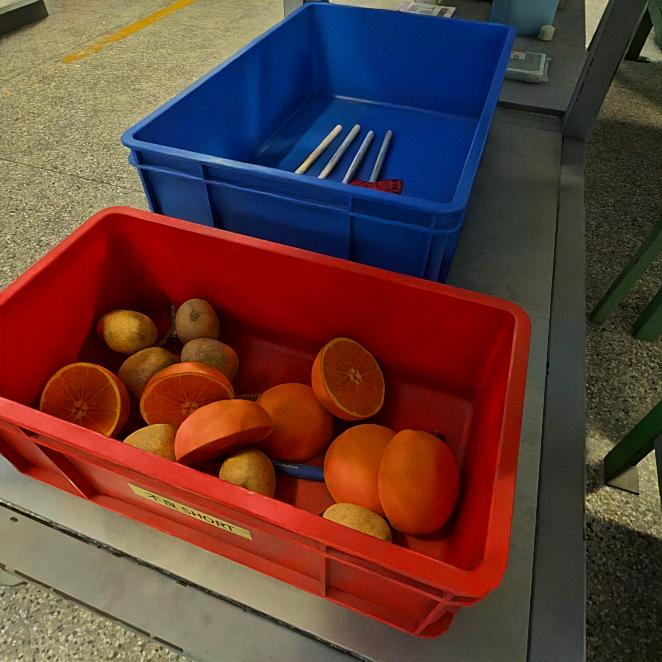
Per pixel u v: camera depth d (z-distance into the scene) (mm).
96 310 414
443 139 738
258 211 448
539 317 501
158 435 339
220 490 240
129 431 393
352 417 371
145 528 352
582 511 369
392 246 423
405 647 305
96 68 1458
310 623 313
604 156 1139
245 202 446
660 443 494
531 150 741
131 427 395
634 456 538
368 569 234
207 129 563
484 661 300
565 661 304
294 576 320
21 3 1633
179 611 320
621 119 1273
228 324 461
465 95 762
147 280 455
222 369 390
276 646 308
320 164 683
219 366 388
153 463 249
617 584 515
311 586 316
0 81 1383
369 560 220
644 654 473
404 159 696
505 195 656
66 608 492
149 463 249
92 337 419
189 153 425
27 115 1240
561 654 307
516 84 972
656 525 557
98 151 1121
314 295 387
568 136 781
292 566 314
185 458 324
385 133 749
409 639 307
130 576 334
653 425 511
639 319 746
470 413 407
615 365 715
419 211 388
